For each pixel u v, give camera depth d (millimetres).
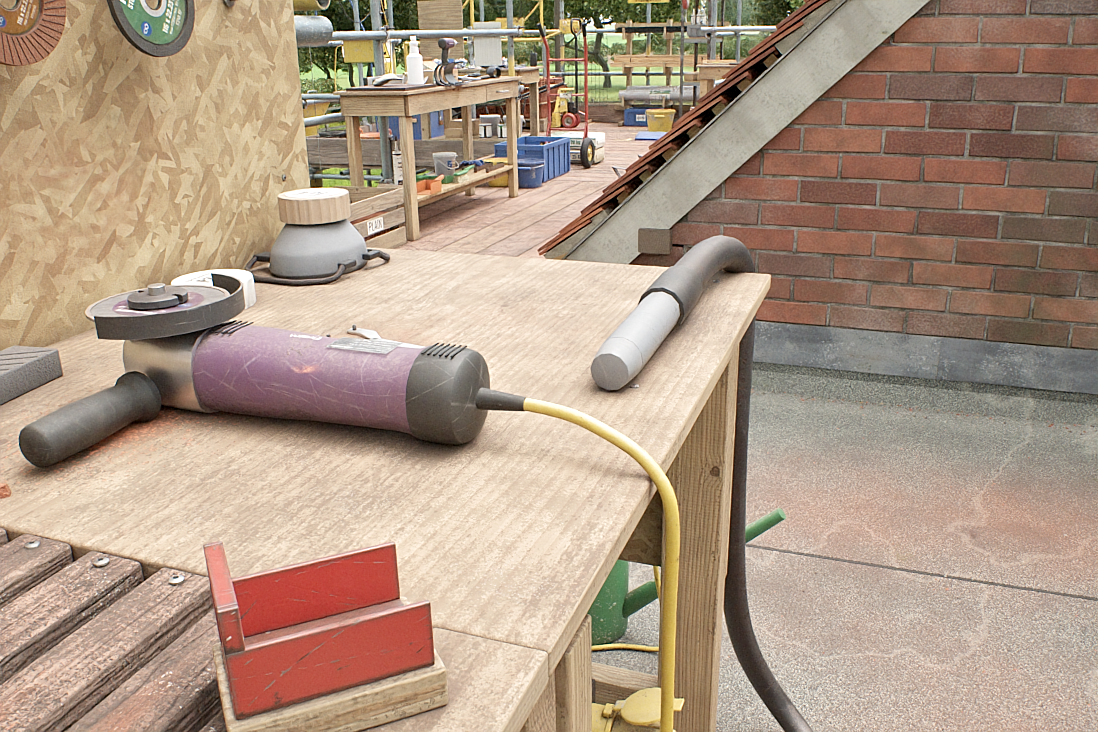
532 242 5022
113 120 929
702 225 2865
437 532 535
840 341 2827
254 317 954
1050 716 1501
